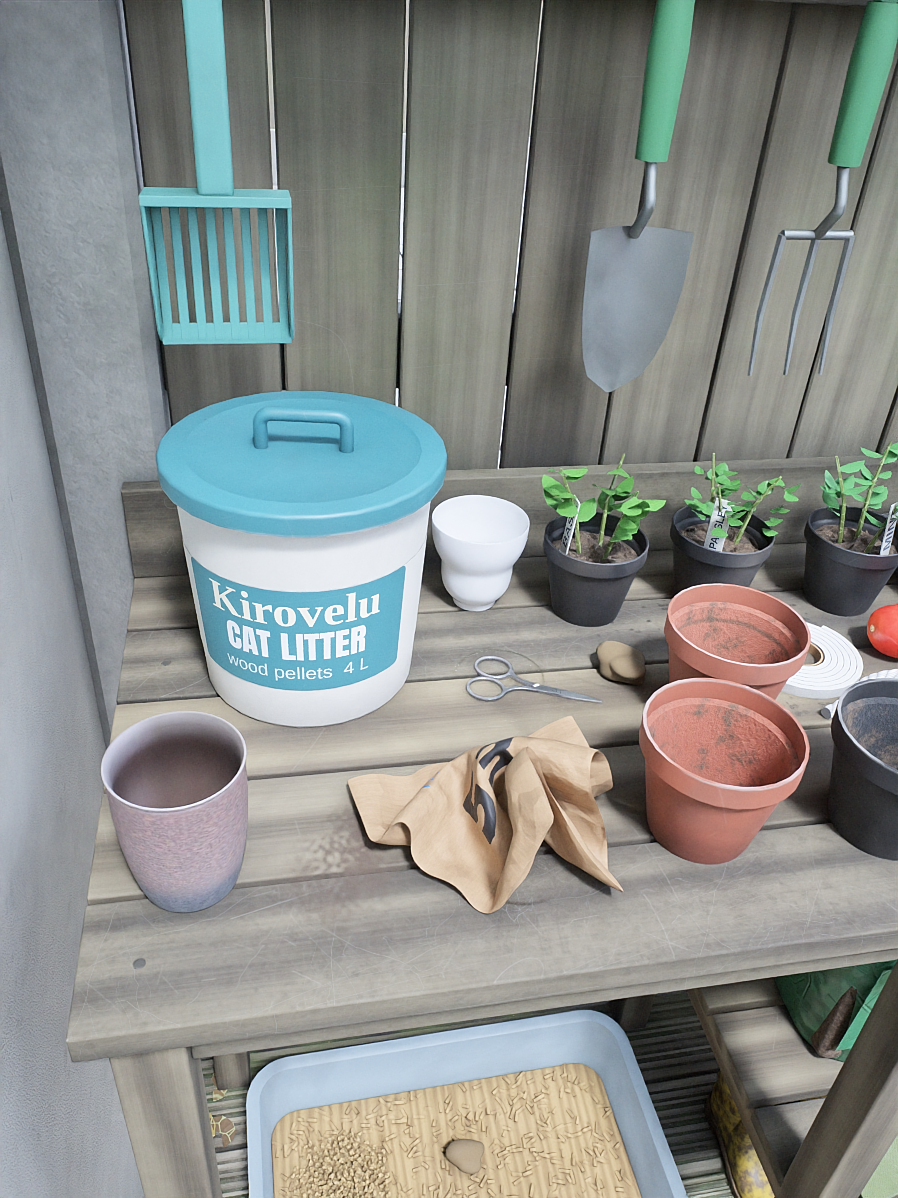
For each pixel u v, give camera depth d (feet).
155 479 2.775
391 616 2.264
